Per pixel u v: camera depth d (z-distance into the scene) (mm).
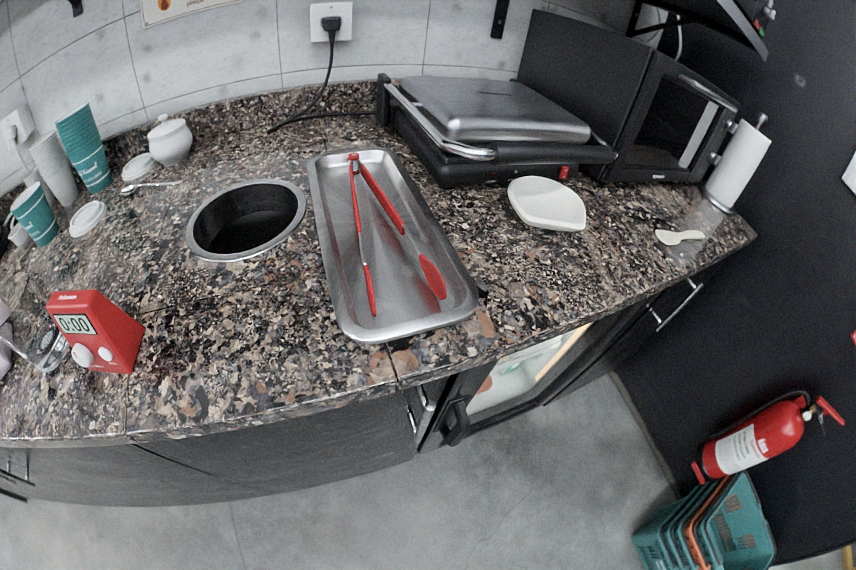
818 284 393
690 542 519
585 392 1202
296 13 425
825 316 373
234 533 720
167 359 233
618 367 1202
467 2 504
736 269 655
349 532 801
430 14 508
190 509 729
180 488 467
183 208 371
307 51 492
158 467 333
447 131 356
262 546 714
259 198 435
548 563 755
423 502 894
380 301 302
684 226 486
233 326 267
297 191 407
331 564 719
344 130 548
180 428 199
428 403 311
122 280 279
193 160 458
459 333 291
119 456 267
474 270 345
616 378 1218
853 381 263
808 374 419
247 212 443
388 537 805
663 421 973
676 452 901
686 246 441
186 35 362
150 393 209
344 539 783
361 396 256
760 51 303
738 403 657
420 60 585
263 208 450
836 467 248
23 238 269
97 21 233
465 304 288
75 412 171
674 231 466
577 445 1050
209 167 443
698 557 458
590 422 1114
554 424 1106
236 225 703
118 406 191
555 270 359
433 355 274
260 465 445
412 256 345
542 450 1036
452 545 802
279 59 482
